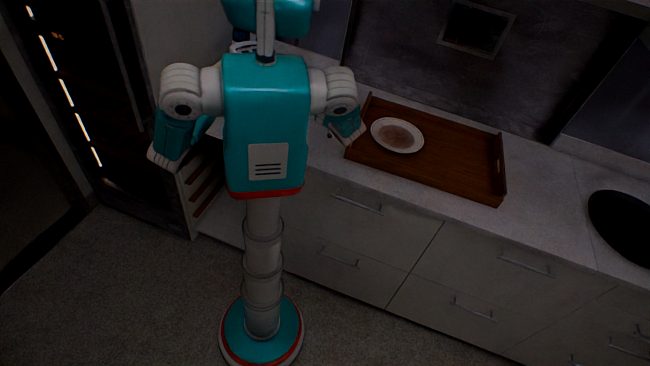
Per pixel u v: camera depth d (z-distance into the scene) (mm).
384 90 1569
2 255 1691
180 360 1514
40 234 1800
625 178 1410
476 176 1244
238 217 1938
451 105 1574
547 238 1110
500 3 1275
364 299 1712
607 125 1332
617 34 1214
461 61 1467
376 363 1638
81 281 1673
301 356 1607
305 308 1767
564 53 1314
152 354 1511
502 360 1738
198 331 1608
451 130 1416
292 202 1367
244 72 593
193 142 837
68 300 1603
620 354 1334
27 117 1422
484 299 1383
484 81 1492
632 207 1281
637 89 1212
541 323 1367
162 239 1899
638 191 1364
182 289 1730
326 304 1799
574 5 1201
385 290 1587
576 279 1136
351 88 682
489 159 1325
